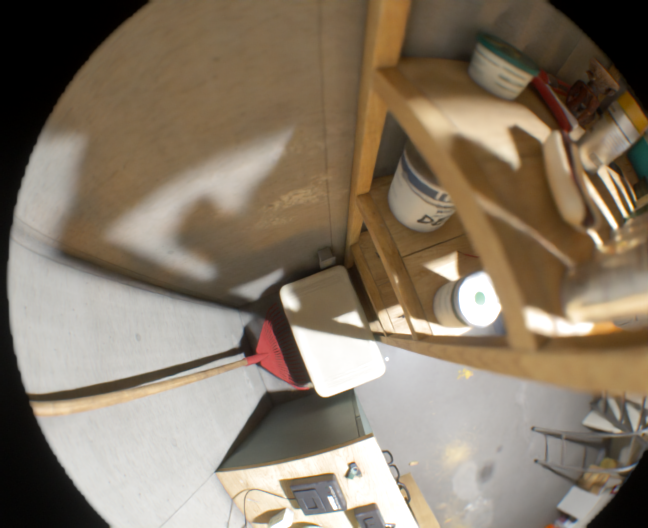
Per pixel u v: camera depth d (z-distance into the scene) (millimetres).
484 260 213
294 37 179
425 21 180
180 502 285
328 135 395
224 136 295
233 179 402
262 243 725
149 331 521
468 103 225
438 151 212
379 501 490
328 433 656
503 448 1225
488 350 248
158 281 613
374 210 577
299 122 337
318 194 590
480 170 200
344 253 1183
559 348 140
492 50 168
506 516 1044
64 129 77
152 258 489
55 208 155
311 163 459
